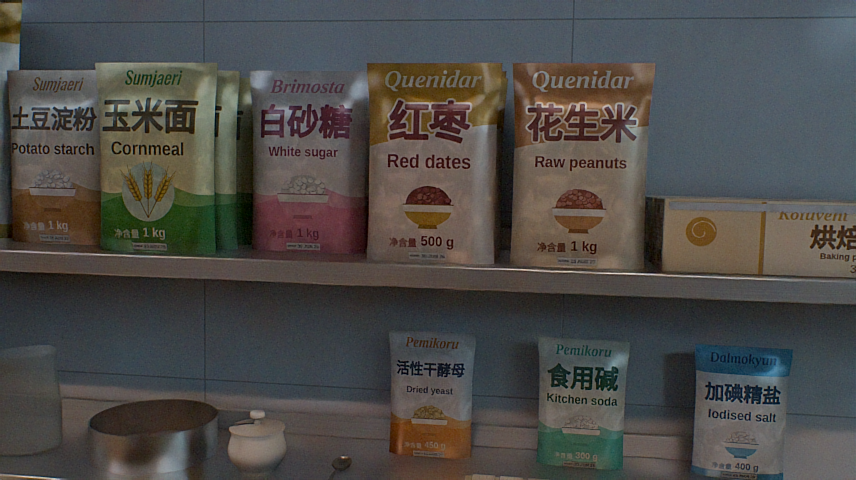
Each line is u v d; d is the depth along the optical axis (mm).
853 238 942
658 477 1142
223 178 1137
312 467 1152
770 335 1195
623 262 992
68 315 1355
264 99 1124
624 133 973
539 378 1250
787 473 1208
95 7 1304
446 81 1013
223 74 1141
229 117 1136
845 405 1188
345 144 1101
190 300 1322
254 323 1309
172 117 1051
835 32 1149
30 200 1174
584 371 1157
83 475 1104
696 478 1141
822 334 1185
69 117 1155
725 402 1131
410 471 1145
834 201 1002
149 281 1330
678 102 1187
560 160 984
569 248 993
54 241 1180
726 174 1186
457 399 1187
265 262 1024
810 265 951
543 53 1209
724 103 1178
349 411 1298
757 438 1127
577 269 982
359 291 1280
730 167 1184
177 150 1053
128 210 1070
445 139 1002
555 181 987
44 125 1161
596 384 1154
